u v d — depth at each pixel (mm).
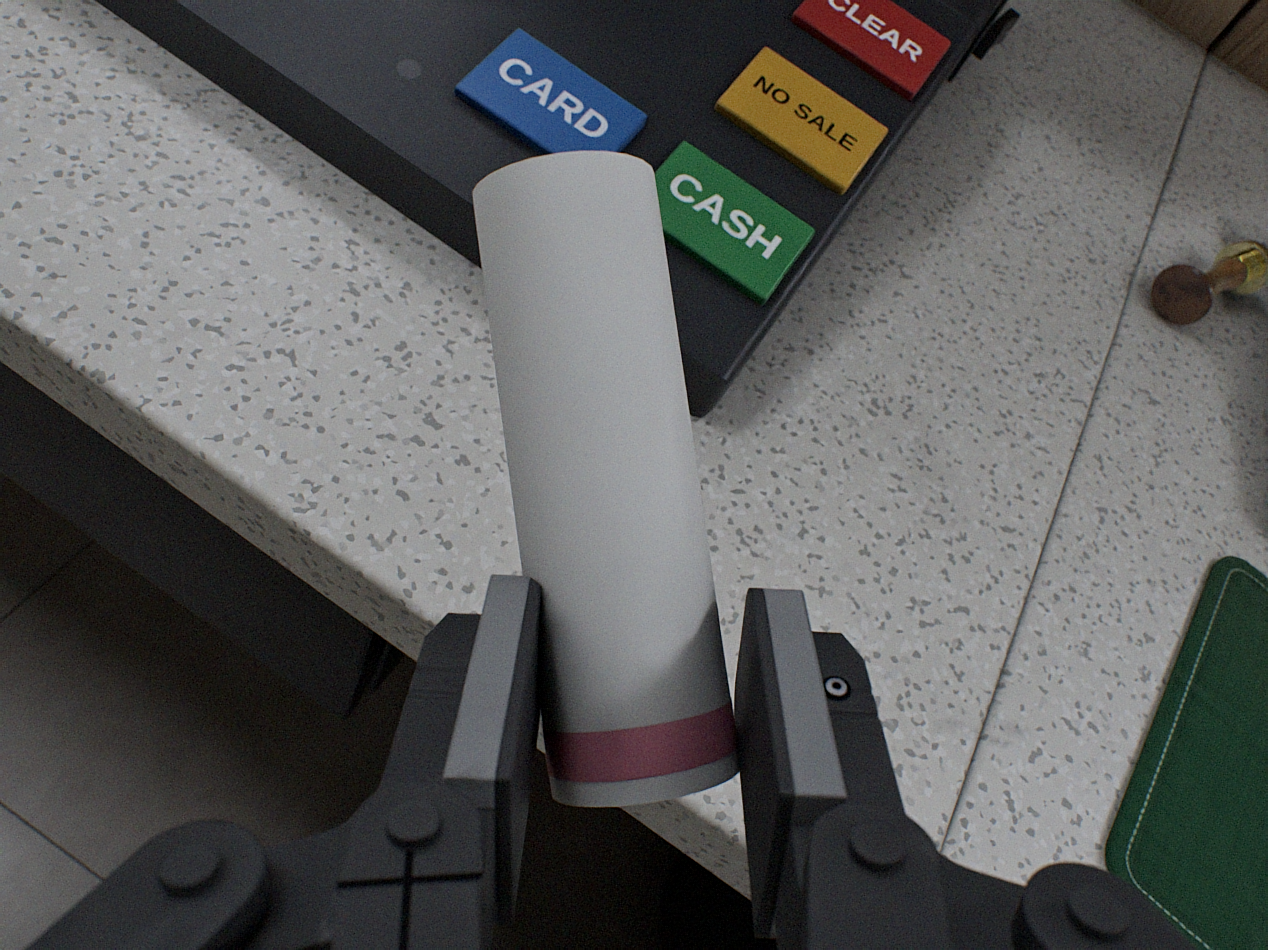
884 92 380
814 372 363
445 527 283
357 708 991
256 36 326
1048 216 467
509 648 118
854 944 86
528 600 126
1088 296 444
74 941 82
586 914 960
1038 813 297
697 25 371
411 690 117
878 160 366
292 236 318
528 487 130
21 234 287
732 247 331
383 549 273
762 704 116
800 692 114
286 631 356
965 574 336
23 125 307
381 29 338
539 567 129
